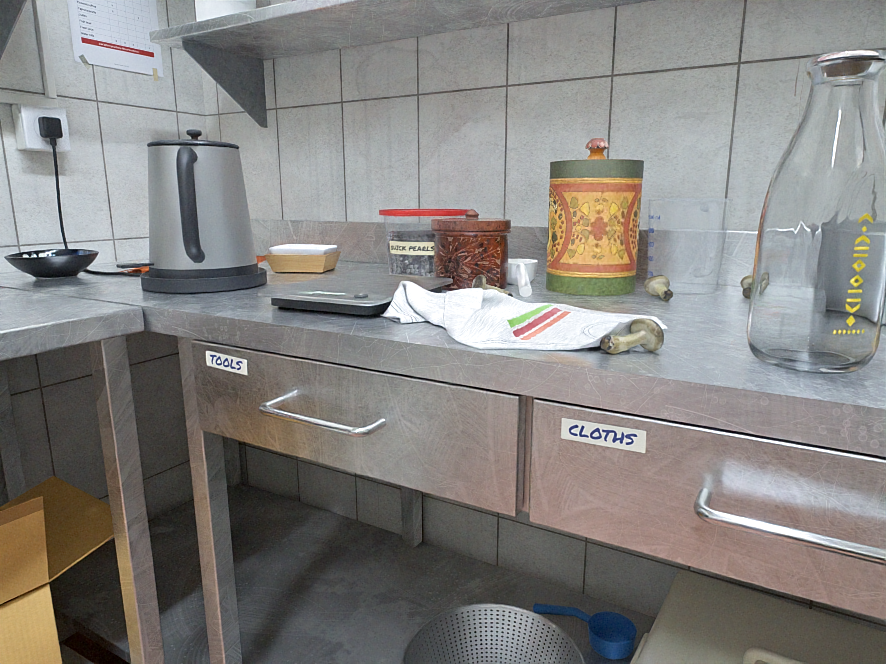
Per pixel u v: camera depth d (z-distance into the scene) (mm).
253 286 995
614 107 1066
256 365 748
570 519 571
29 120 1185
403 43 1247
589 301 864
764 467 476
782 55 929
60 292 953
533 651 1026
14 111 1184
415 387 632
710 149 1003
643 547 540
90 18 1298
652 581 1201
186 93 1517
